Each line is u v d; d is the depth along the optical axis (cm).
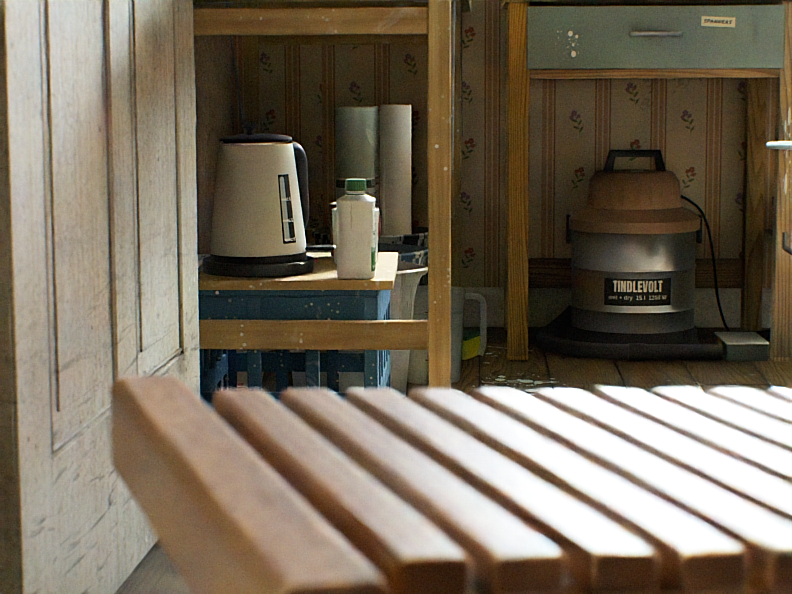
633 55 379.1
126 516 221.4
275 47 434.2
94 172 205.1
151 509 88.5
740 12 376.9
